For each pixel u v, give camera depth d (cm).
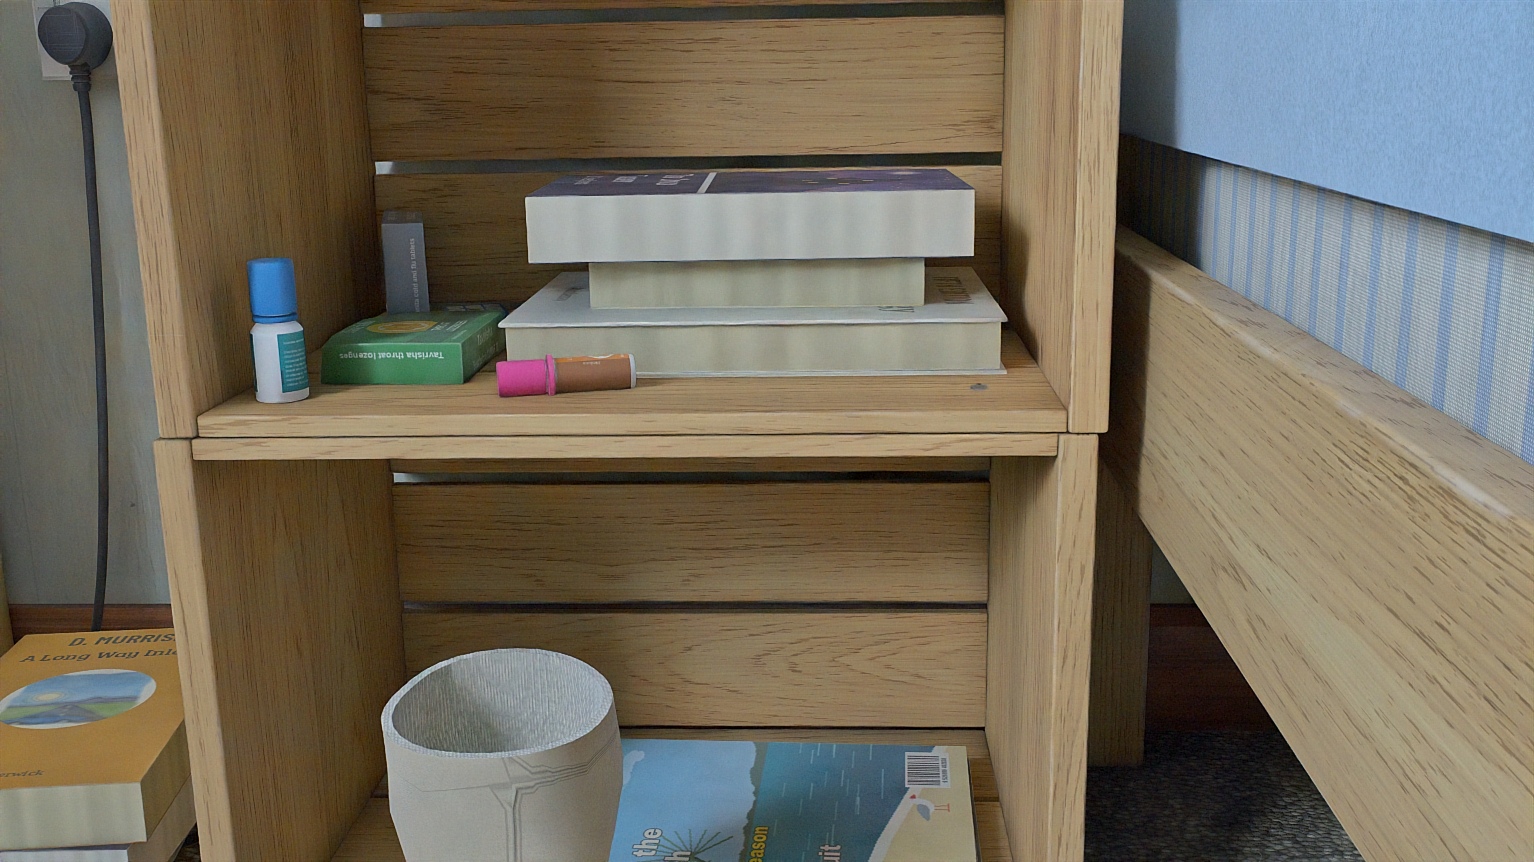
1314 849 90.4
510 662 73.4
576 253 78.0
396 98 95.7
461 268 98.1
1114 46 64.1
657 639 103.5
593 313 79.0
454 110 95.7
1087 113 64.8
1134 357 72.7
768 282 79.6
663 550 102.0
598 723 65.3
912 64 93.6
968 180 95.1
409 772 63.4
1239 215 65.5
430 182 96.8
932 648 102.7
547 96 95.2
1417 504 37.1
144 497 107.8
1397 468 38.4
